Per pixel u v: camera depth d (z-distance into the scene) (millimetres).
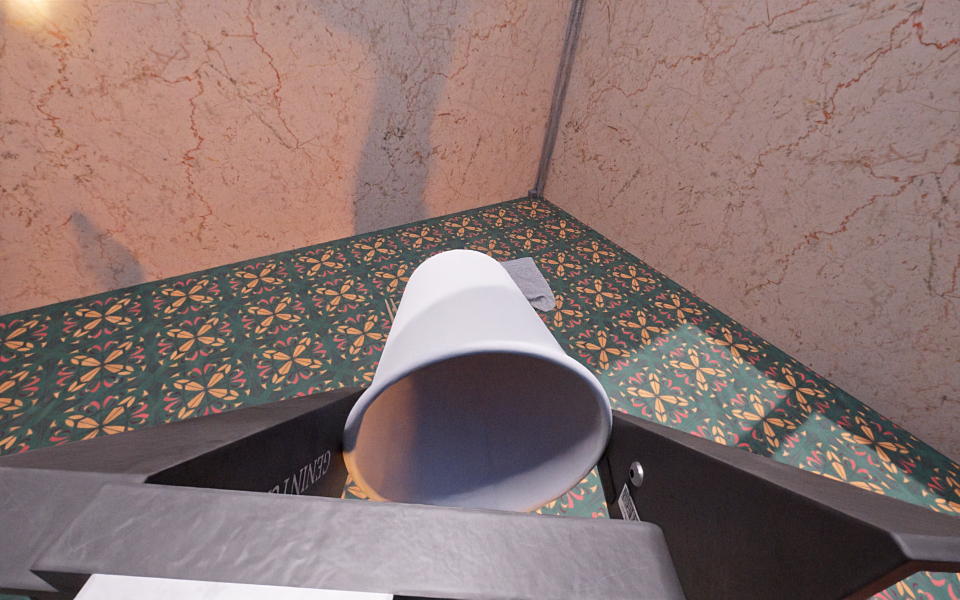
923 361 515
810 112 532
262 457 63
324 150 660
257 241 688
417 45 644
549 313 667
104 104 481
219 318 584
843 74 495
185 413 464
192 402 475
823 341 601
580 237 876
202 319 579
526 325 115
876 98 478
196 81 517
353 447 108
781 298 631
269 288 645
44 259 537
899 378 540
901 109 464
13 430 429
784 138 564
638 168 769
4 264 517
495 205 954
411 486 134
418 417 156
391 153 731
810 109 531
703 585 71
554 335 628
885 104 473
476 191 904
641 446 99
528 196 1005
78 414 450
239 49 522
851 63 486
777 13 529
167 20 469
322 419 90
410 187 798
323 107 620
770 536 58
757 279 652
